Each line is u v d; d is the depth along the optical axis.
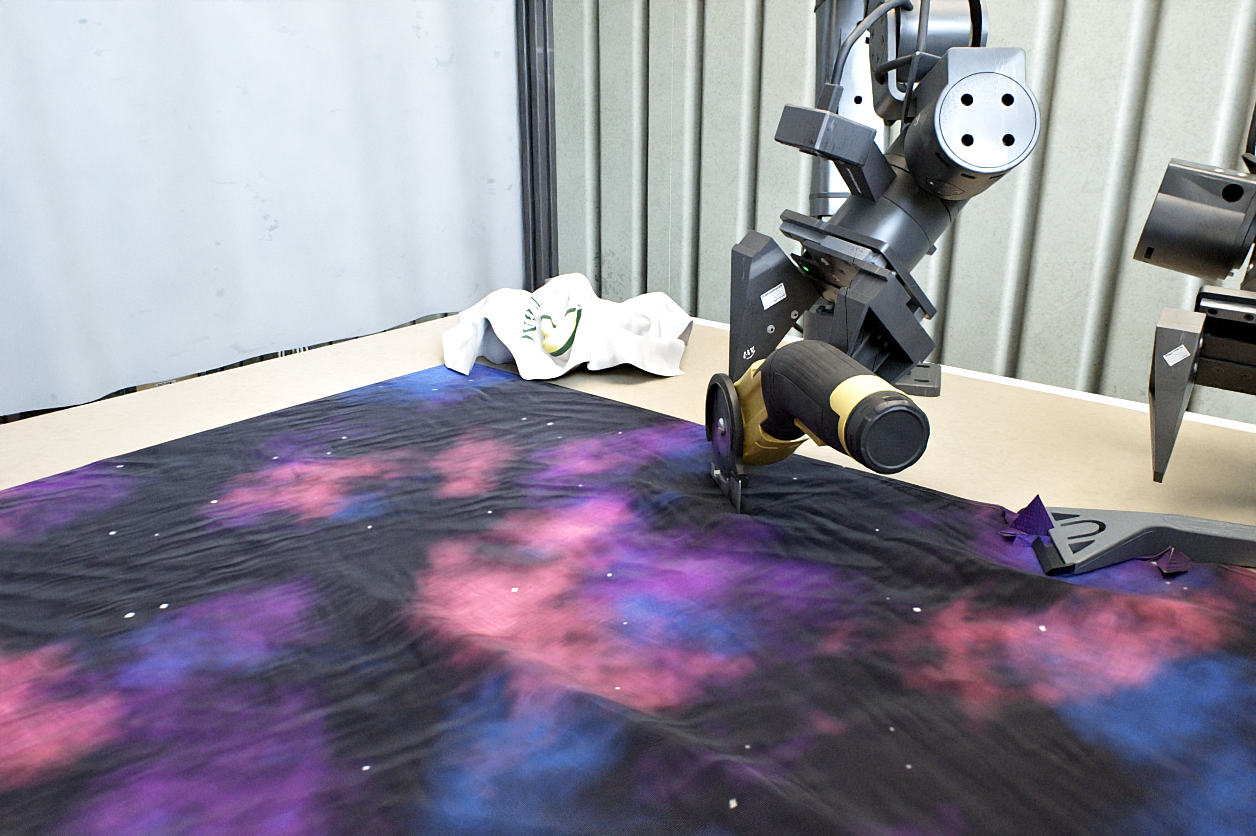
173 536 0.643
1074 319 1.404
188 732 0.457
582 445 0.792
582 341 0.931
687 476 0.734
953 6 0.643
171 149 0.911
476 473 0.739
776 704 0.476
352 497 0.700
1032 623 0.545
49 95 0.835
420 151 1.128
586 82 1.858
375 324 1.115
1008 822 0.404
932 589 0.578
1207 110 1.240
